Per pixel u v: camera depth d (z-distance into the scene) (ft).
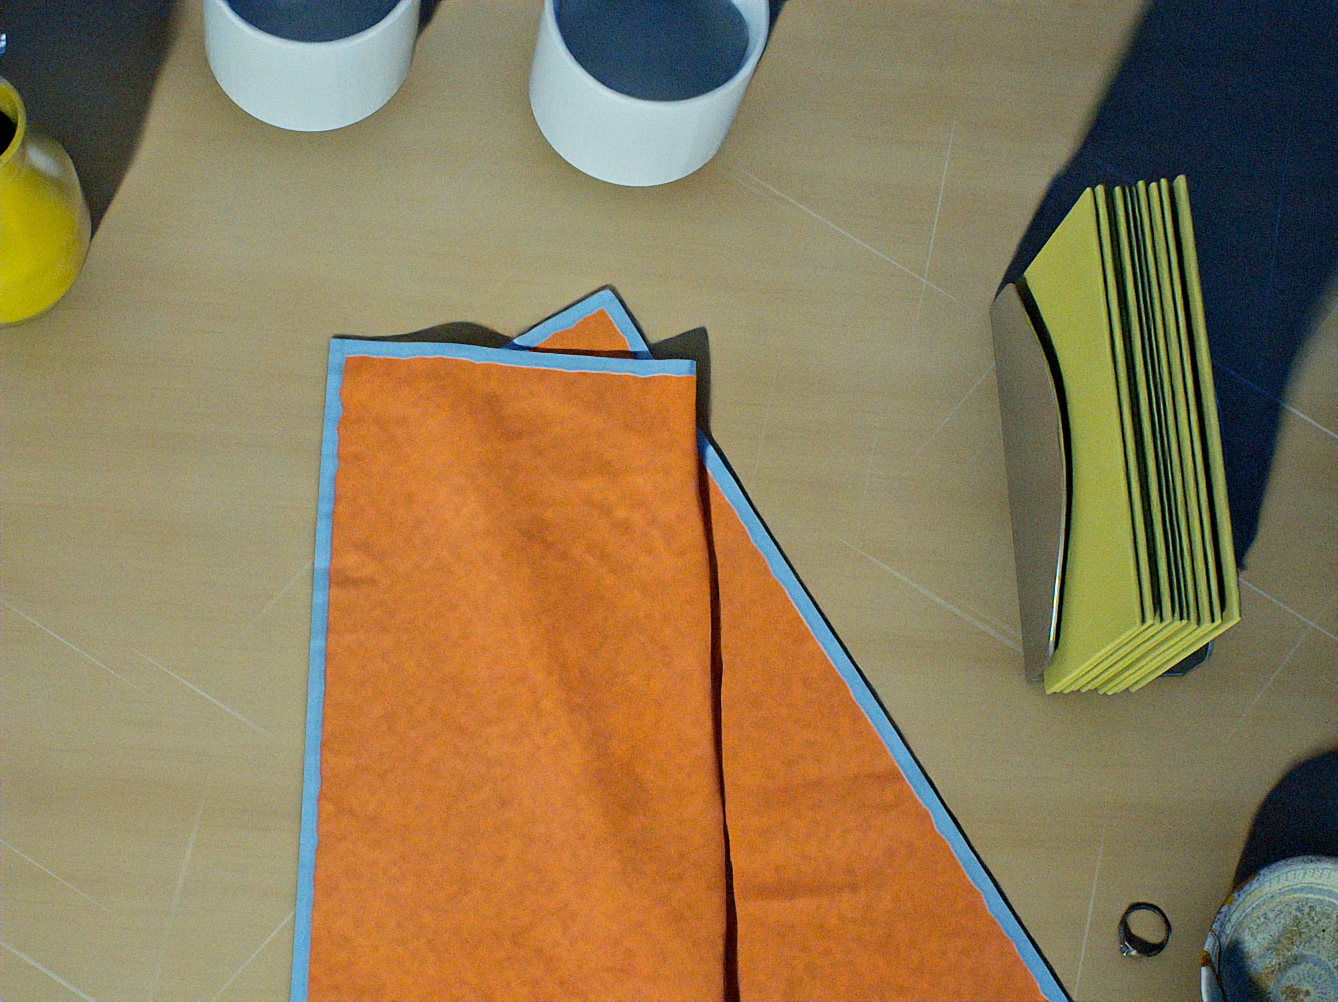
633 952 2.965
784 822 3.053
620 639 3.097
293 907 2.972
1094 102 3.402
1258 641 3.186
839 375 3.244
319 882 2.979
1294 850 3.104
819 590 3.153
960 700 3.126
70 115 3.257
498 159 3.293
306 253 3.228
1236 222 3.367
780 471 3.196
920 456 3.220
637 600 3.115
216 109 3.278
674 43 3.324
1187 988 3.038
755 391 3.227
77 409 3.136
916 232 3.316
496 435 3.154
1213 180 3.383
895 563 3.173
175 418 3.144
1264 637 3.188
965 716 3.120
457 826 3.015
